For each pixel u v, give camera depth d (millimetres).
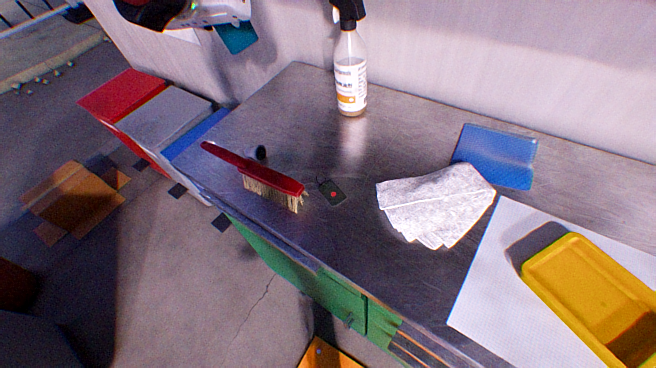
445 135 653
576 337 398
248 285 1417
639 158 562
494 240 494
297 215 574
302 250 531
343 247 521
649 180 526
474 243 495
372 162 632
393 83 779
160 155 1308
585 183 538
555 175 556
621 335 390
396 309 448
